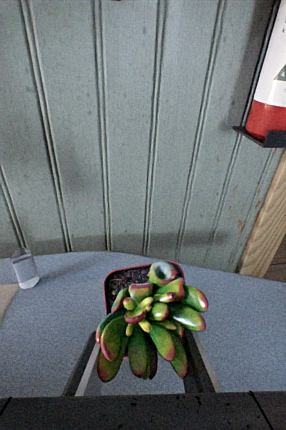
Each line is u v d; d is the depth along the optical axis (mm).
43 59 308
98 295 367
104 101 355
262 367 300
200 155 441
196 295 133
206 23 326
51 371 278
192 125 404
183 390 273
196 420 65
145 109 372
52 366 282
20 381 267
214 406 69
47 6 281
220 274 422
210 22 327
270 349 320
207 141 428
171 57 340
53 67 316
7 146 358
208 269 430
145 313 122
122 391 268
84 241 495
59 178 407
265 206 539
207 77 368
